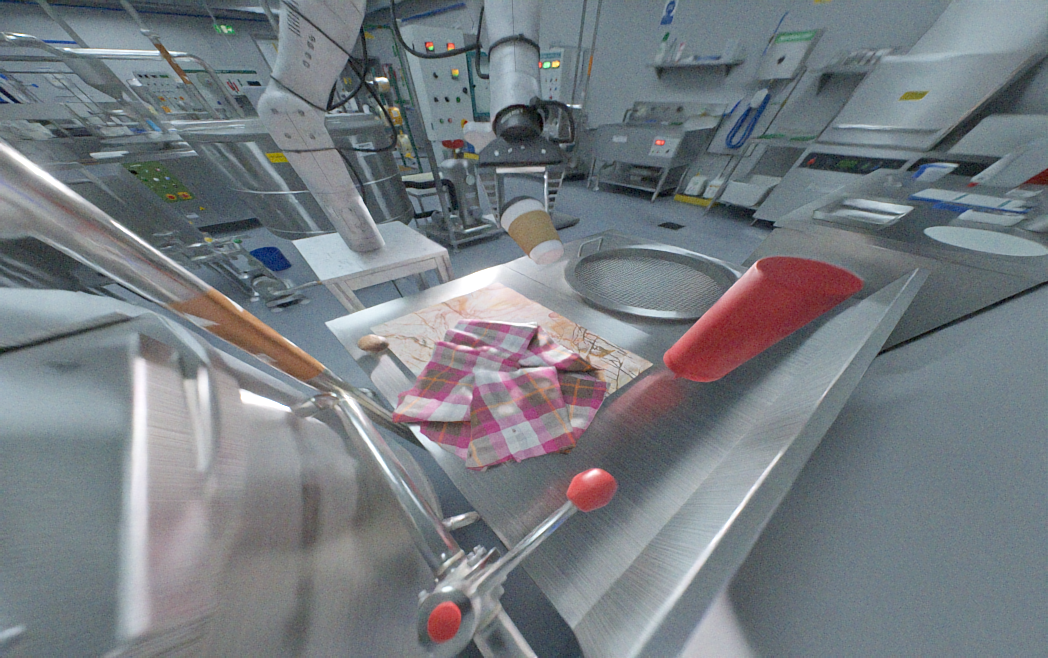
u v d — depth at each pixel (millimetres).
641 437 350
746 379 418
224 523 157
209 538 146
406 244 715
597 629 201
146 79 4286
